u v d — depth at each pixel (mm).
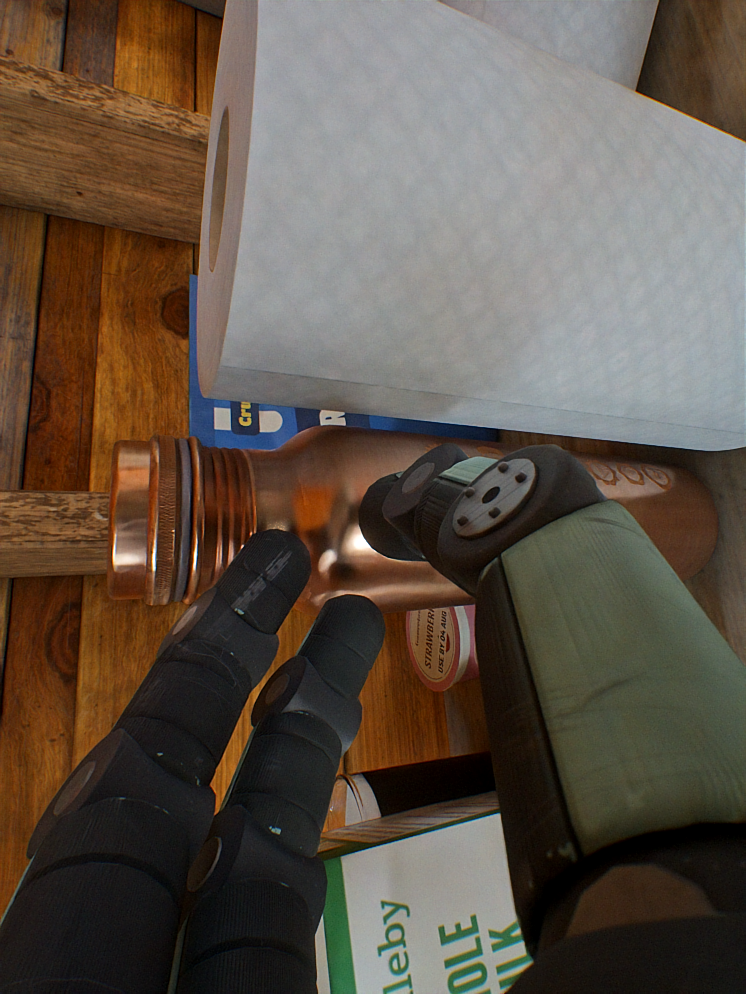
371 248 129
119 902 78
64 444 554
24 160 544
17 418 544
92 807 92
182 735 108
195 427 353
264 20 110
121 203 606
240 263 122
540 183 139
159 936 79
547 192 140
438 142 127
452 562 85
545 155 138
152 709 111
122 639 527
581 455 245
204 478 169
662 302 165
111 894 78
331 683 144
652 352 174
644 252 156
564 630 58
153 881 84
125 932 75
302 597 188
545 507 77
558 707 51
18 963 69
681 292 165
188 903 105
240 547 174
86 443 563
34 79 492
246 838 108
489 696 63
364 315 139
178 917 89
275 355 143
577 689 51
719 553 258
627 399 190
